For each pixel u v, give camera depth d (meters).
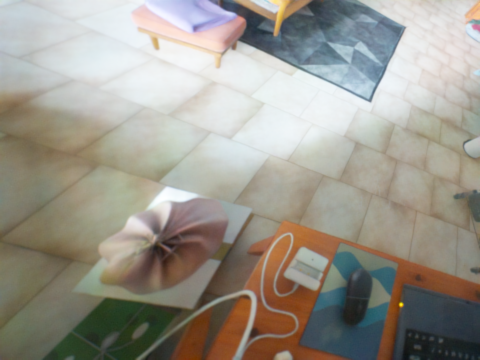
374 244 1.325
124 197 0.998
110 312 0.680
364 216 1.393
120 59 1.311
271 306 0.488
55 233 0.864
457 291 0.671
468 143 2.130
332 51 2.132
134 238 0.486
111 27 1.393
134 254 0.471
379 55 2.416
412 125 2.028
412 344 0.539
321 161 1.476
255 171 1.277
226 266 1.010
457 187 1.839
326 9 2.487
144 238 0.491
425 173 1.782
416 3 3.696
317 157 1.480
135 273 0.460
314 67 1.917
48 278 0.802
